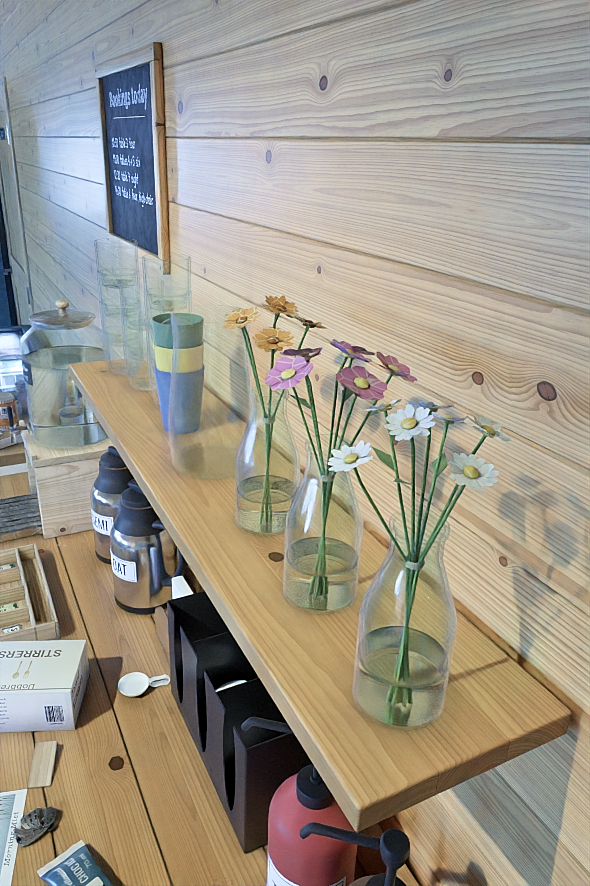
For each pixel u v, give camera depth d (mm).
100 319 2011
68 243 2304
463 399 601
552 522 529
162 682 1159
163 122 1207
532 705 529
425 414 413
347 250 736
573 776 551
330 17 695
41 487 1515
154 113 1203
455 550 645
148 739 1052
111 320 1875
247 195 944
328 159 741
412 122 605
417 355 651
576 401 490
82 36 1668
